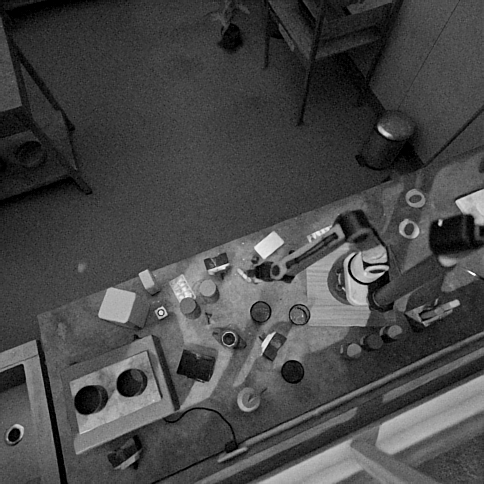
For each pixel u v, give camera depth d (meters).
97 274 2.282
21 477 1.341
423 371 1.018
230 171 2.558
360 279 1.104
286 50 3.001
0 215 2.447
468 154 1.527
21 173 2.314
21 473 1.346
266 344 1.191
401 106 2.430
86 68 2.949
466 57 1.839
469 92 1.893
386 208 1.435
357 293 1.110
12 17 3.179
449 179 1.482
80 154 2.629
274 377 1.202
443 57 1.969
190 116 2.748
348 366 1.212
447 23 1.875
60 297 2.228
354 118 2.725
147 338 1.147
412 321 1.236
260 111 2.759
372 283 1.113
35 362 1.247
